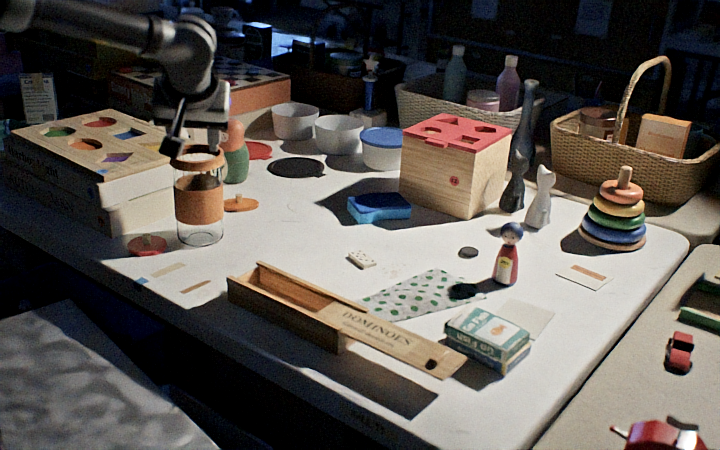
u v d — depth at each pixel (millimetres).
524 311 1047
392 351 886
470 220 1322
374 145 1491
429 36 3891
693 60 6151
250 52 2258
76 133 1334
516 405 862
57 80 1788
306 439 1722
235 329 974
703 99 3239
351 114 1761
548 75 3548
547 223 1315
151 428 893
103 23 743
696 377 929
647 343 993
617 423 842
